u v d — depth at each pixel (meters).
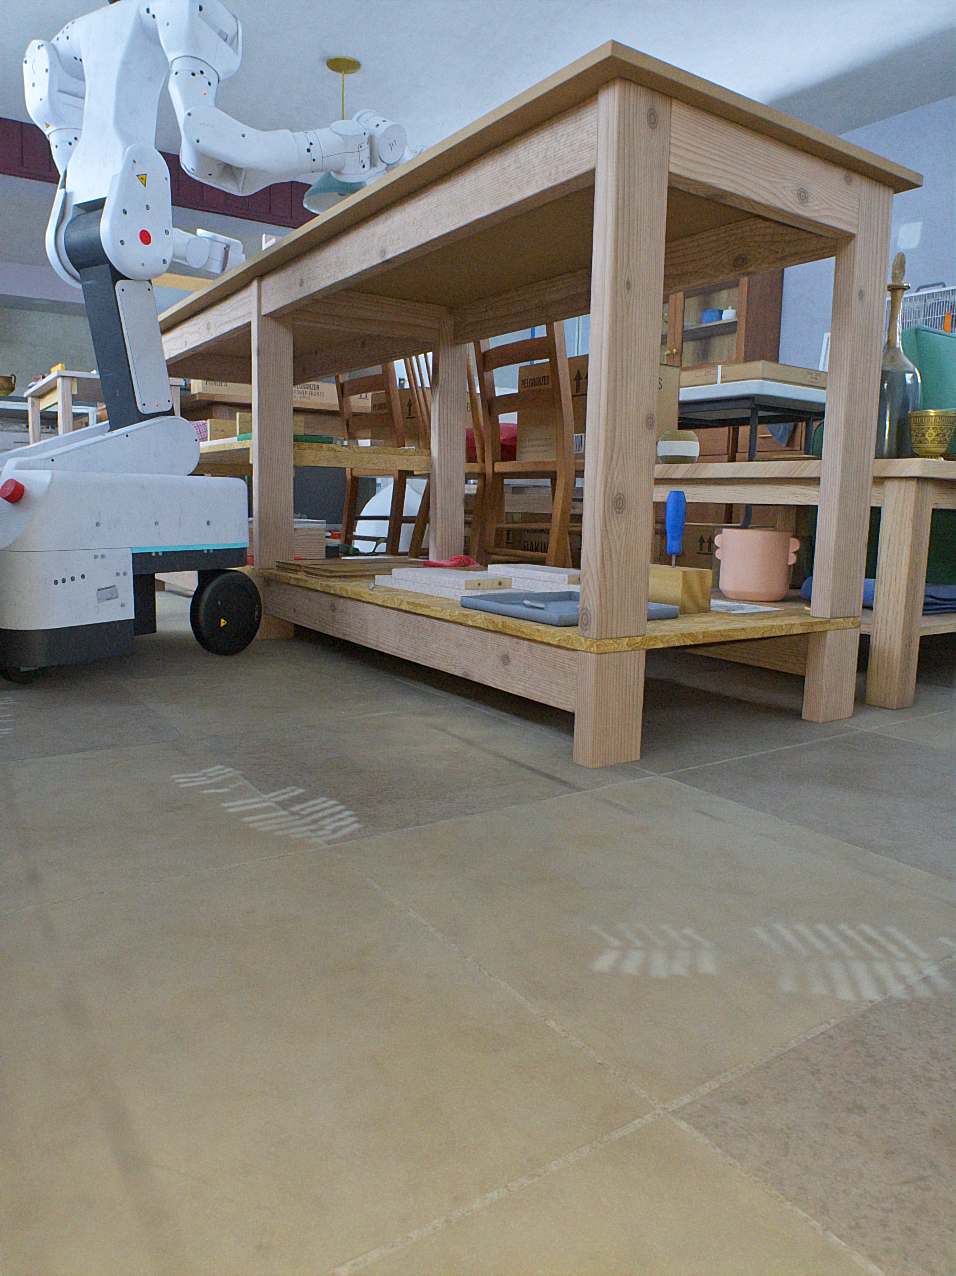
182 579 2.680
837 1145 0.468
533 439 2.521
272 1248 0.395
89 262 1.771
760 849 0.886
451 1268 0.387
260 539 2.091
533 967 0.650
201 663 1.804
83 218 1.757
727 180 1.139
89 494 1.537
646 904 0.758
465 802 1.007
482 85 4.362
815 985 0.631
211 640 1.837
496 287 2.069
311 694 1.544
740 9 3.601
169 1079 0.511
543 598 1.531
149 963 0.640
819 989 0.626
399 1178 0.440
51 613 1.492
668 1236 0.407
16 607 1.468
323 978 0.628
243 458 2.705
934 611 1.764
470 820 0.951
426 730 1.320
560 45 3.949
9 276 7.862
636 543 1.135
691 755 1.219
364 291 2.138
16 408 5.252
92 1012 0.576
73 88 1.887
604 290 1.064
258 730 1.298
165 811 0.952
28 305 8.341
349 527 3.314
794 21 3.674
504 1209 0.422
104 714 1.365
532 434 2.523
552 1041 0.559
